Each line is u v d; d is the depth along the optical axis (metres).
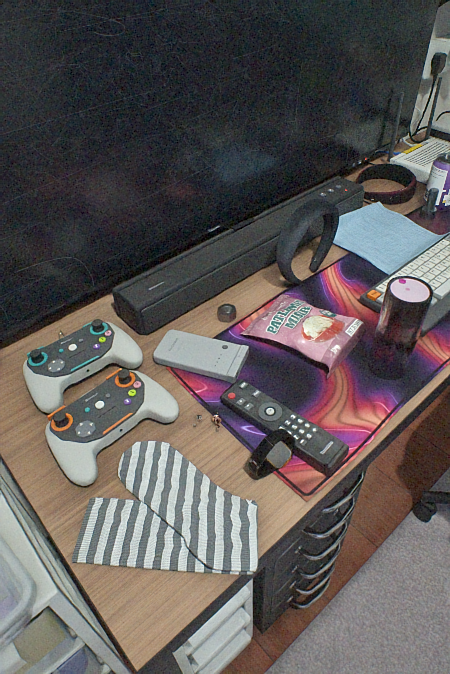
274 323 0.764
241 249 0.868
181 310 0.822
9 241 0.664
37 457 0.640
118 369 0.698
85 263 0.773
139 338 0.802
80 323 0.836
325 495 0.584
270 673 1.028
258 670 1.038
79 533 0.553
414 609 1.107
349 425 0.653
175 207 0.839
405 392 0.691
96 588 0.515
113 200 0.745
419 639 1.061
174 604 0.501
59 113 0.616
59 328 0.829
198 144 0.798
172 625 0.486
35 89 0.580
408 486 1.344
